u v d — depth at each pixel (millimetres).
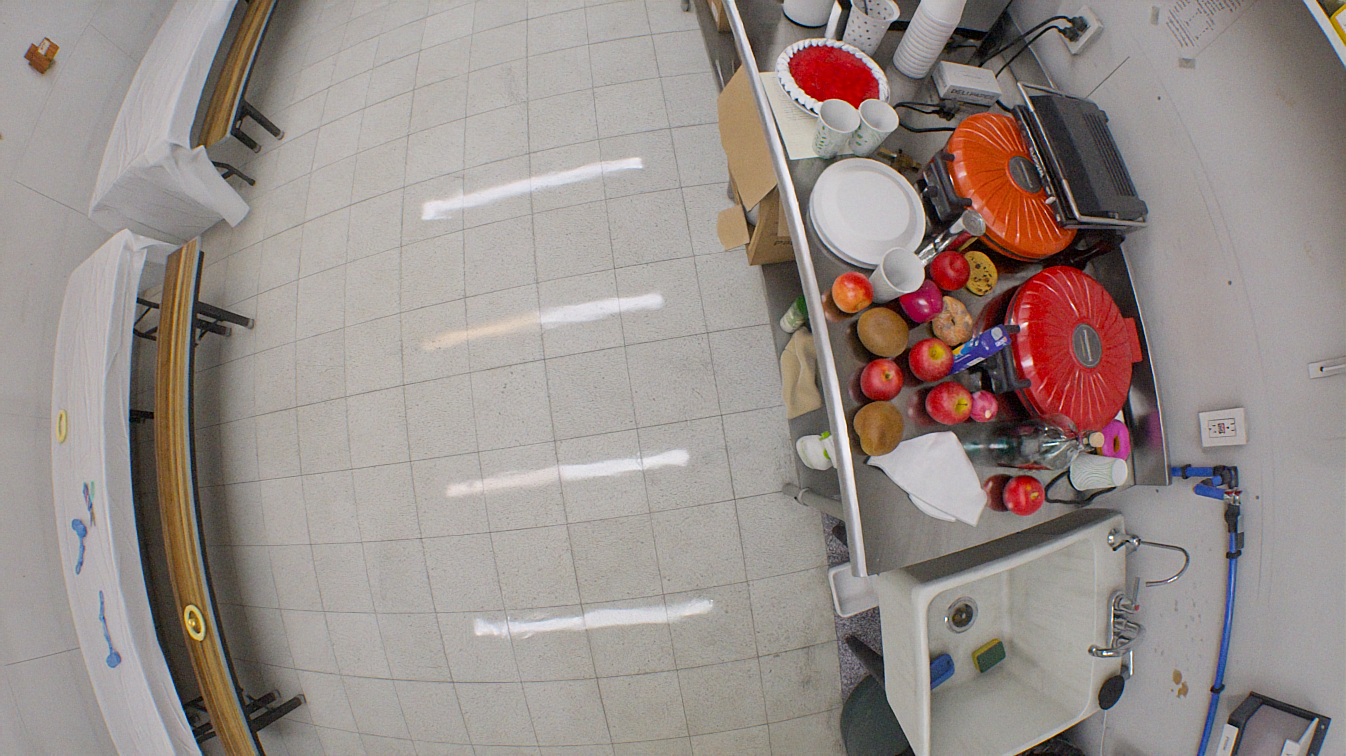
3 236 661
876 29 800
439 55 1935
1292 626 328
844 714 1524
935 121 880
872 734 1265
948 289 800
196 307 1396
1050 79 794
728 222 1424
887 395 758
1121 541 767
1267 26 223
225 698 1145
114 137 1150
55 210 1020
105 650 863
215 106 1472
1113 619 772
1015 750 760
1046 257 780
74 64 826
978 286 822
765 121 885
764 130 891
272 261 1813
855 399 810
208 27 1219
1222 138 435
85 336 1020
